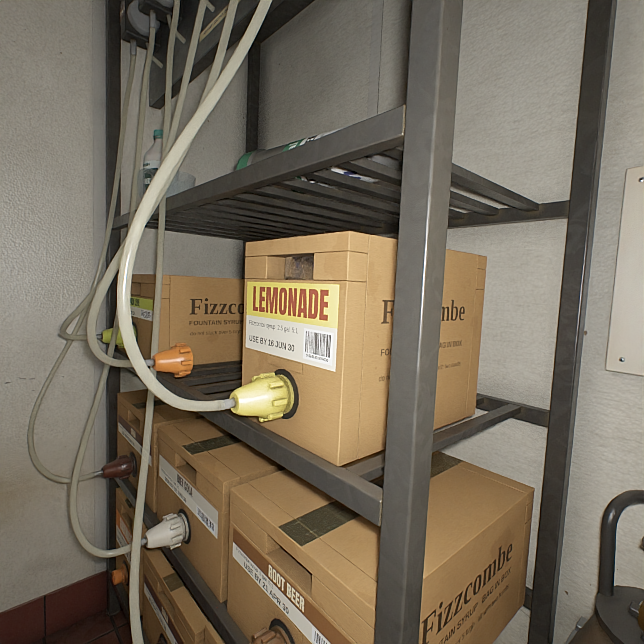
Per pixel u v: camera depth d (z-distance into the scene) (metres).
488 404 0.705
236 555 0.572
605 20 0.555
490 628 0.554
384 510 0.341
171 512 0.766
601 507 0.615
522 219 0.654
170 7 0.852
